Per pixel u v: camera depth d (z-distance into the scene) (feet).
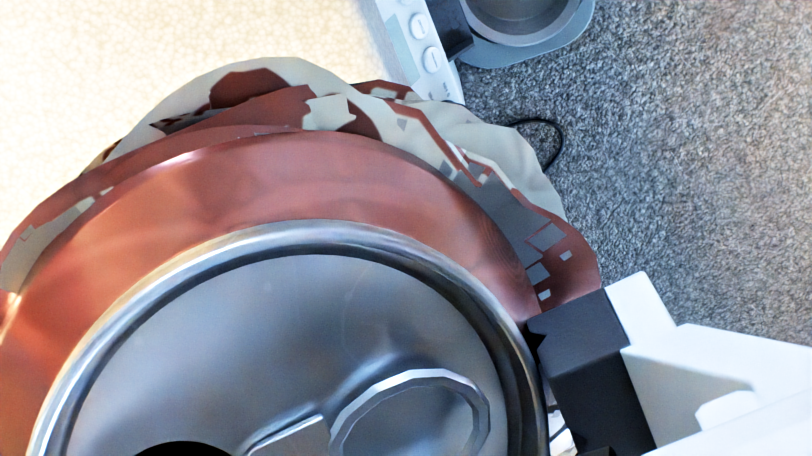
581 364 0.468
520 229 0.521
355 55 0.975
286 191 0.459
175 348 0.442
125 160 0.466
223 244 0.429
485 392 0.489
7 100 0.977
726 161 4.573
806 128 4.521
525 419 0.497
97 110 0.986
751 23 4.302
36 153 1.002
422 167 0.499
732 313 4.922
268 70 0.498
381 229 0.461
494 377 0.489
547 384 0.534
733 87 4.423
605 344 0.473
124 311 0.420
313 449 0.462
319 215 0.455
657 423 0.471
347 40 0.968
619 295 0.499
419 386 0.463
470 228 0.497
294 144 0.477
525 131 4.468
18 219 1.031
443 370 0.465
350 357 0.465
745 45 4.343
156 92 0.981
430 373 0.463
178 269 0.423
